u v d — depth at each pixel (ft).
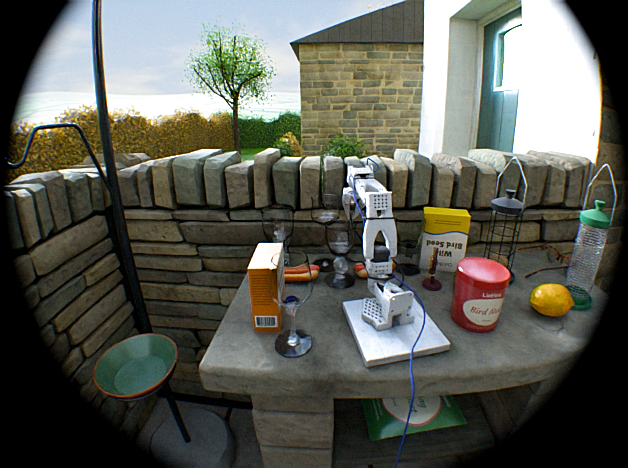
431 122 7.893
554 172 2.671
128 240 2.136
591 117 2.642
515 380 1.436
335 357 1.584
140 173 2.881
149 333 2.277
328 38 13.676
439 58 7.112
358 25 13.448
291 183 2.909
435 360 1.523
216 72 30.388
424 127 8.493
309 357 1.587
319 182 2.847
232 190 2.906
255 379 1.485
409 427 2.286
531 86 3.693
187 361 3.582
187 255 3.170
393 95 14.591
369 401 2.602
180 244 3.103
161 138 22.829
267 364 1.534
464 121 6.975
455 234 2.383
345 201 2.477
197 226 2.976
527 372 1.419
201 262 3.150
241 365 1.522
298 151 25.051
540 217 2.790
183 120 26.120
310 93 14.729
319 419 1.851
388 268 1.902
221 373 1.490
